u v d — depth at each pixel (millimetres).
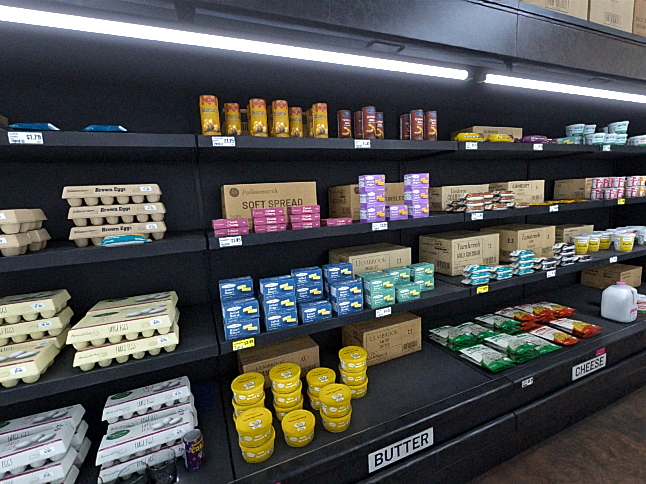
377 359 1700
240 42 1010
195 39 959
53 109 1282
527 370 1485
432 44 1096
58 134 934
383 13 995
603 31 1439
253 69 1271
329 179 1799
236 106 1215
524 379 1427
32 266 911
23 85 1238
